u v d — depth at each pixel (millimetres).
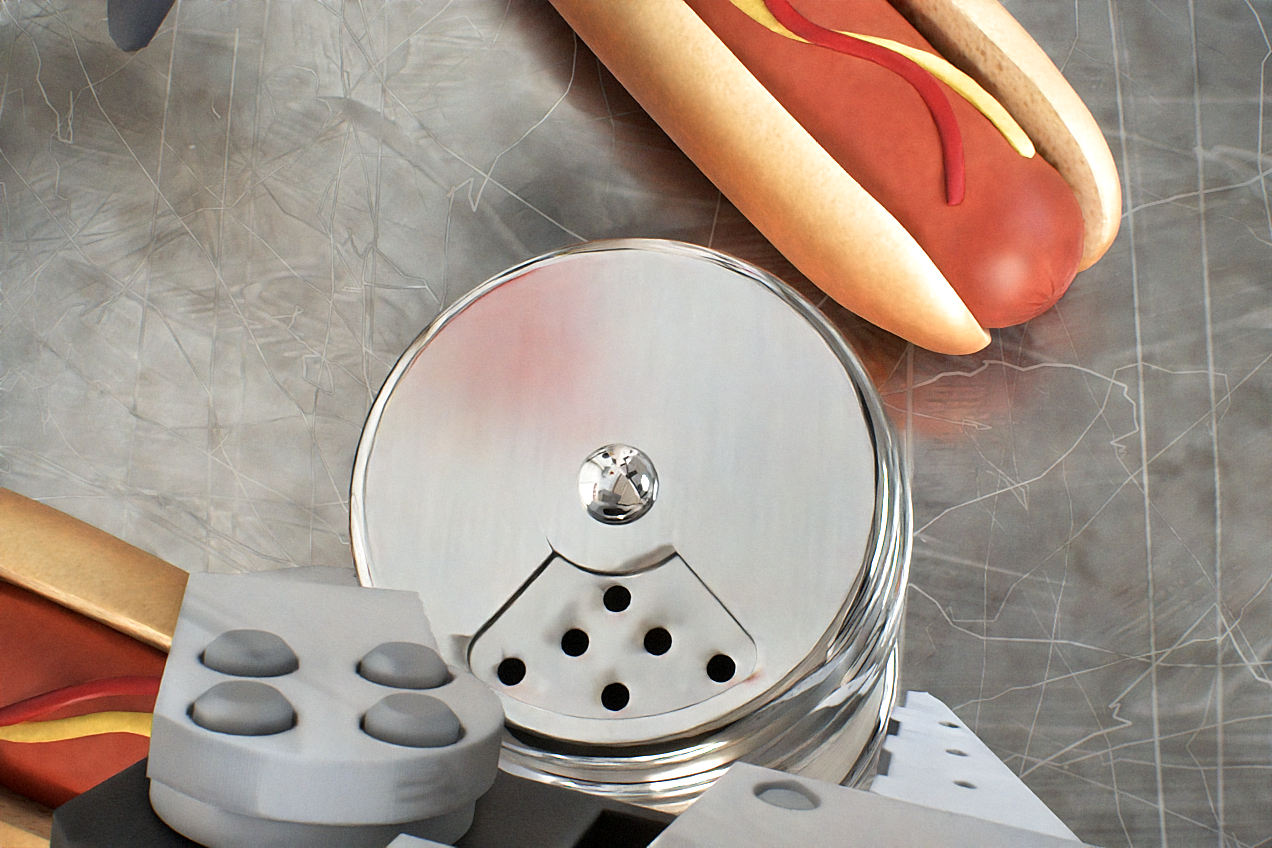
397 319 258
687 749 139
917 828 106
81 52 281
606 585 145
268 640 108
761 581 143
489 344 153
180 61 278
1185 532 233
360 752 96
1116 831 221
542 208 262
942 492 239
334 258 262
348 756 95
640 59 240
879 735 209
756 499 145
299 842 96
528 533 147
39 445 257
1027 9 265
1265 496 234
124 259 266
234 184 269
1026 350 245
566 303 154
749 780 110
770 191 231
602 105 267
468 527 147
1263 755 222
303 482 250
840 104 229
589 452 149
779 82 234
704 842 99
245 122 273
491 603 145
